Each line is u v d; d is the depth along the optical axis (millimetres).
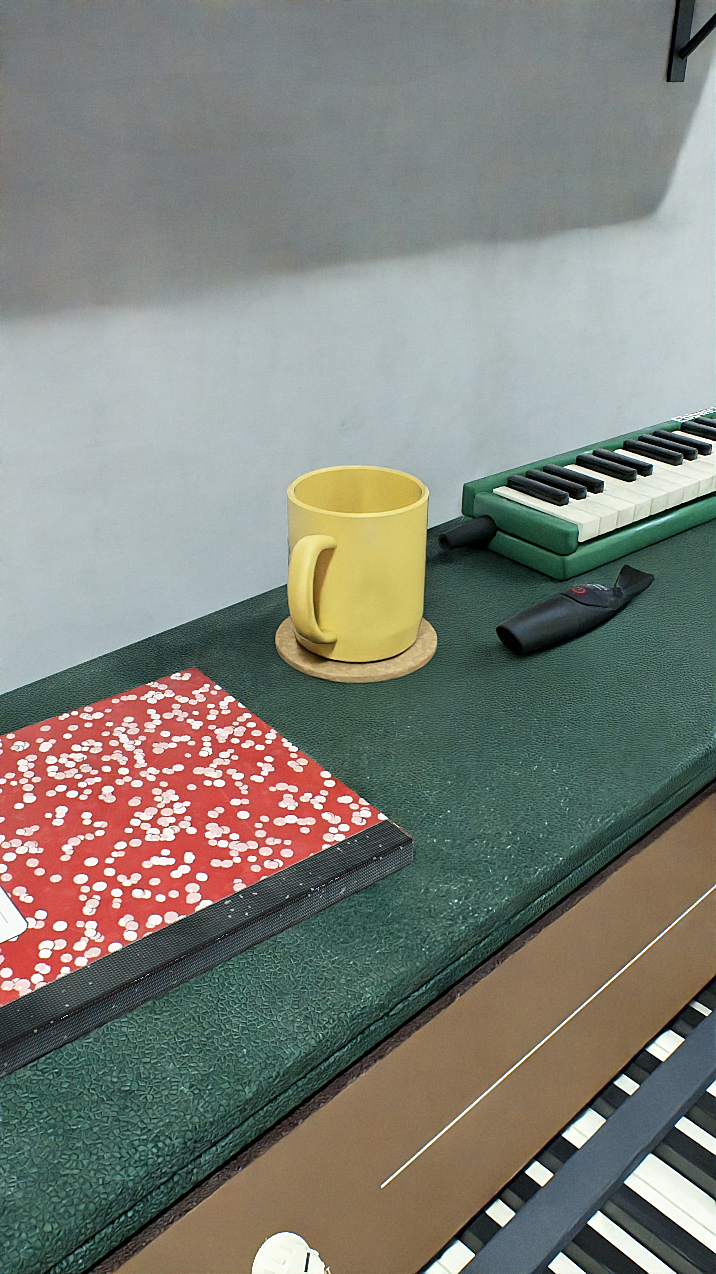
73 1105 377
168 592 753
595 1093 490
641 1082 529
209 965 432
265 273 716
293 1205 396
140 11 594
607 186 939
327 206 732
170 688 597
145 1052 398
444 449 908
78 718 570
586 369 1013
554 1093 477
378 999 425
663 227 1020
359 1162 415
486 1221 455
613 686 632
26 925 436
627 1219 461
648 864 546
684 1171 486
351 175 737
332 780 524
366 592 615
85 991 405
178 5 608
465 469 938
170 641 675
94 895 452
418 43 738
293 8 660
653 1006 524
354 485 666
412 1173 427
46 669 704
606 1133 475
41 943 427
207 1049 399
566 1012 492
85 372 648
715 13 906
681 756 569
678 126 981
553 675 642
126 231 634
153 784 520
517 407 959
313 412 789
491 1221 455
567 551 743
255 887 456
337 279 761
